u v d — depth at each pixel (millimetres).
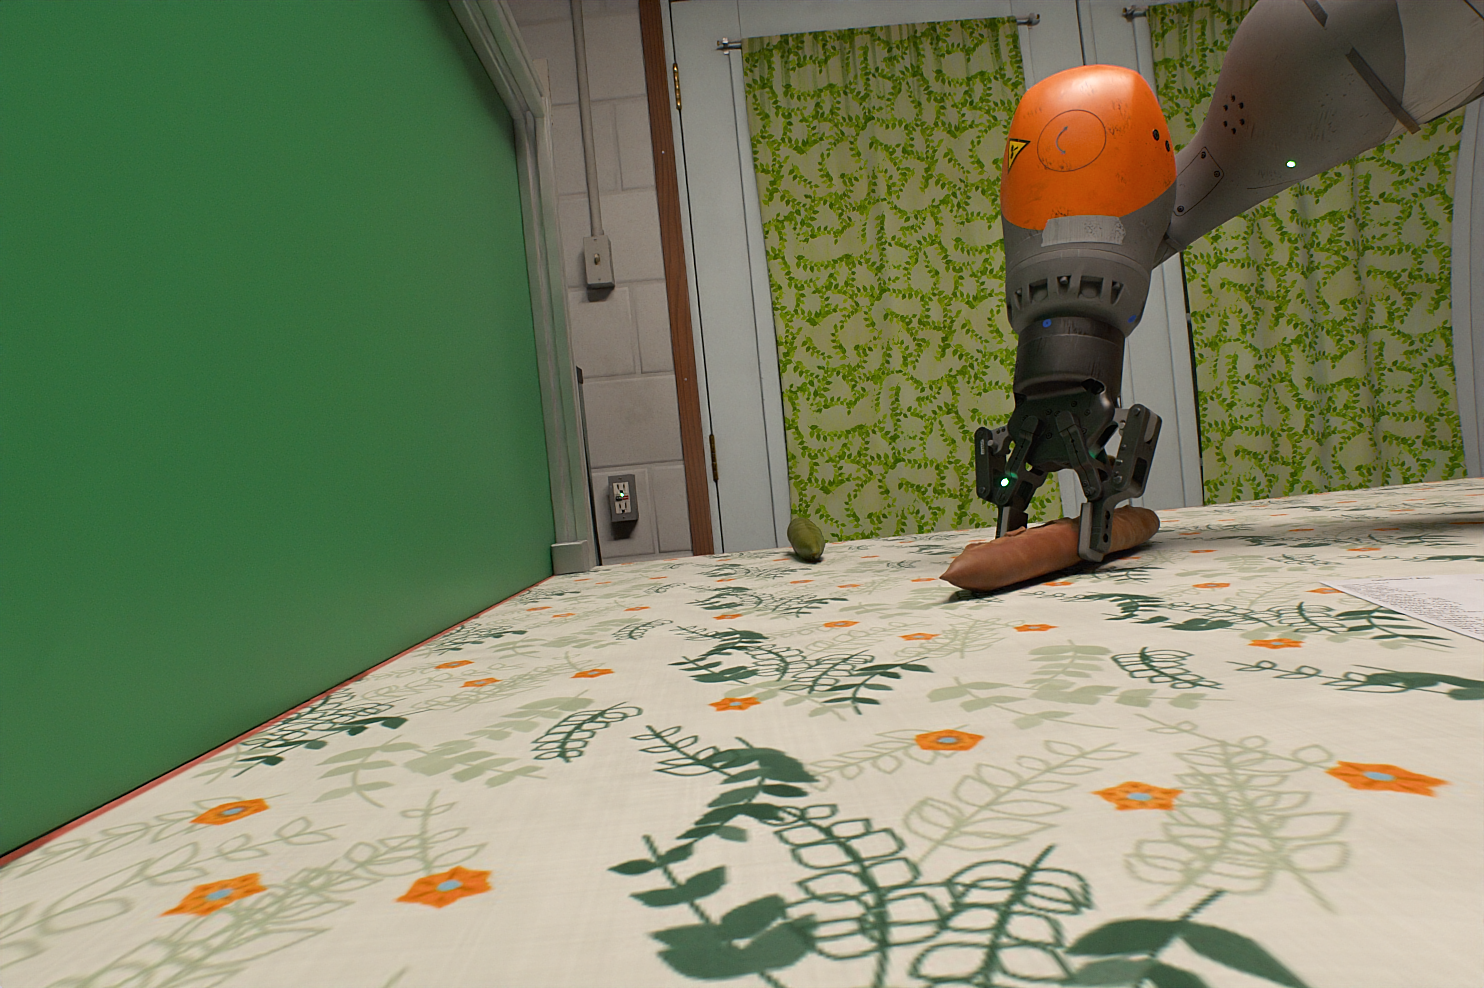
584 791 232
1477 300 1833
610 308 1840
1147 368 1841
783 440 1839
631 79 1831
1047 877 158
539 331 996
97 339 270
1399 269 1813
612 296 1839
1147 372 1841
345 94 493
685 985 134
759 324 1835
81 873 207
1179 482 1844
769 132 1820
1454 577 411
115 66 299
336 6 490
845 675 337
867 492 1834
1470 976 125
